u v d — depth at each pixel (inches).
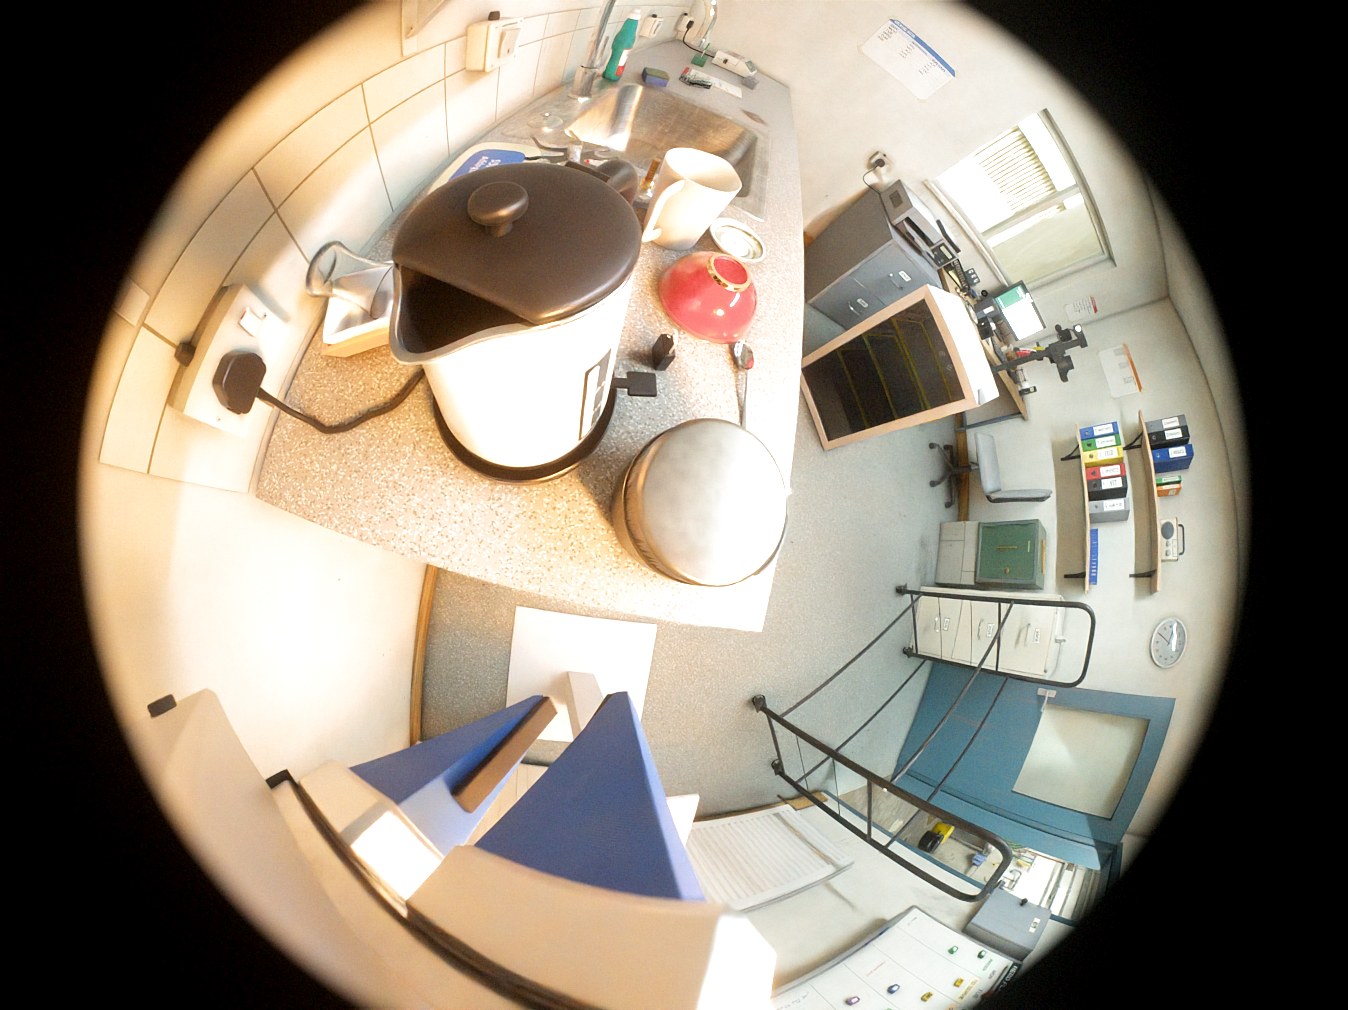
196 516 4.39
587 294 4.58
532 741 2.11
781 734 56.80
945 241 40.40
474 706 39.72
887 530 70.83
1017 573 54.36
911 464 77.24
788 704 57.69
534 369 5.63
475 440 8.60
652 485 9.59
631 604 13.12
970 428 85.64
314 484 8.95
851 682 64.14
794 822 44.49
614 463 13.34
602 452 13.21
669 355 12.99
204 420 3.67
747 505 10.60
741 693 54.29
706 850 36.58
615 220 4.73
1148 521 24.17
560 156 7.43
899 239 43.45
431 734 36.59
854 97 26.58
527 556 11.94
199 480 4.37
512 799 29.36
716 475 10.31
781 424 16.37
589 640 46.14
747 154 21.68
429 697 37.47
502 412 6.88
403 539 10.33
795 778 57.66
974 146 22.57
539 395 6.62
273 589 9.66
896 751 71.50
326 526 9.10
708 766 51.08
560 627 44.94
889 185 44.21
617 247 4.73
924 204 41.47
